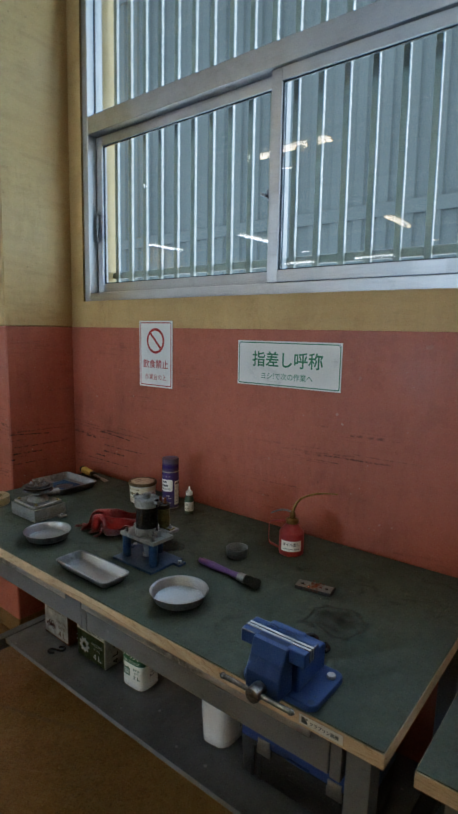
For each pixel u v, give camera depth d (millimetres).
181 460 2156
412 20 1427
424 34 1417
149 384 2228
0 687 2143
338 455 1694
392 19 1448
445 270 1446
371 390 1598
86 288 2454
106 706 1787
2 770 1732
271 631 986
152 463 2272
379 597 1363
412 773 1525
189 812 1594
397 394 1547
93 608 1341
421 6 1396
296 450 1794
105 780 1705
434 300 1453
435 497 1508
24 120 2234
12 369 2320
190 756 1580
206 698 1180
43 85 2283
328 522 1744
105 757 1799
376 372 1582
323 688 988
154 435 2244
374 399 1595
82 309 2475
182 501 2110
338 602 1335
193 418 2087
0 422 2388
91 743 1860
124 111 2168
